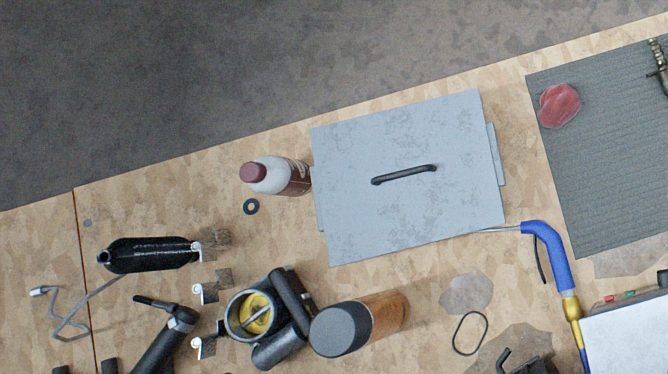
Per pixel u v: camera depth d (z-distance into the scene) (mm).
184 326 1036
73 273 1097
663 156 1132
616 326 864
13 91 2002
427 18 2047
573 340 1075
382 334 981
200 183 1126
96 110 1990
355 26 2042
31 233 1110
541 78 1159
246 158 1135
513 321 1081
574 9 2052
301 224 1112
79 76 2011
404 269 1098
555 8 2053
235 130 1978
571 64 1164
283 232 1110
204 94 2000
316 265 1099
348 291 1091
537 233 1088
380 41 2032
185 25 2043
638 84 1156
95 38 2035
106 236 1109
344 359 1070
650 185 1122
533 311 1084
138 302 1088
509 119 1148
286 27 2042
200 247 1025
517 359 1069
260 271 1097
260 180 991
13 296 1090
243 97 1998
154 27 2042
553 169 1127
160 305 1075
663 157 1131
